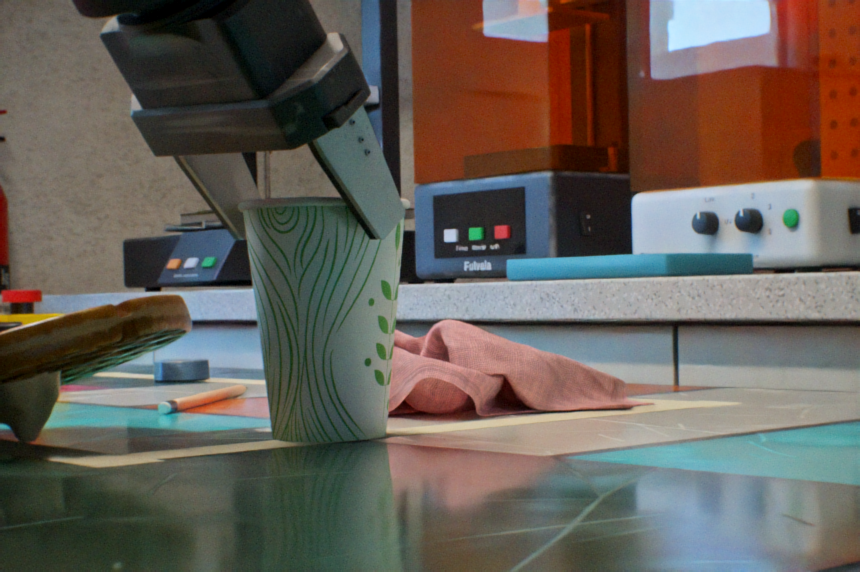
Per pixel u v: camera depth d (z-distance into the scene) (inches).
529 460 24.20
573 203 62.96
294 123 25.35
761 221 53.96
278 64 25.35
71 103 101.40
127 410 37.04
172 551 16.15
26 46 99.42
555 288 51.58
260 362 67.01
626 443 26.58
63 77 101.04
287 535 17.08
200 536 17.14
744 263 51.97
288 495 20.53
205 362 50.07
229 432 30.38
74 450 27.26
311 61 25.72
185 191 106.79
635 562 14.94
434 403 33.32
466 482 21.55
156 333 28.03
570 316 51.07
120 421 33.71
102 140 102.81
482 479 21.85
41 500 20.53
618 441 26.96
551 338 52.95
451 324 34.05
